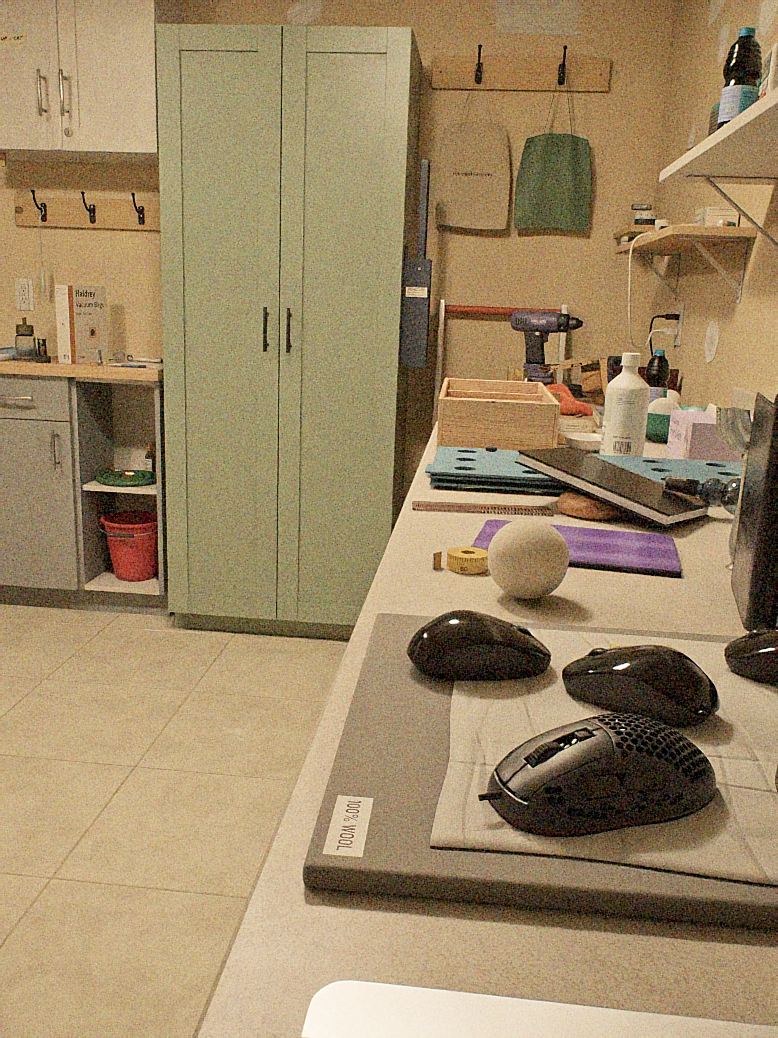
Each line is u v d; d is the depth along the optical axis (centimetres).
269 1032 32.7
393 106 268.4
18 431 314.9
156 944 167.3
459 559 88.0
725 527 111.0
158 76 273.2
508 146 307.6
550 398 159.7
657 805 45.0
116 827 202.9
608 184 307.2
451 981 35.5
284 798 217.2
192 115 275.6
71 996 154.4
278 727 252.4
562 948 37.6
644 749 44.6
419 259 281.8
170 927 171.9
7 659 290.5
